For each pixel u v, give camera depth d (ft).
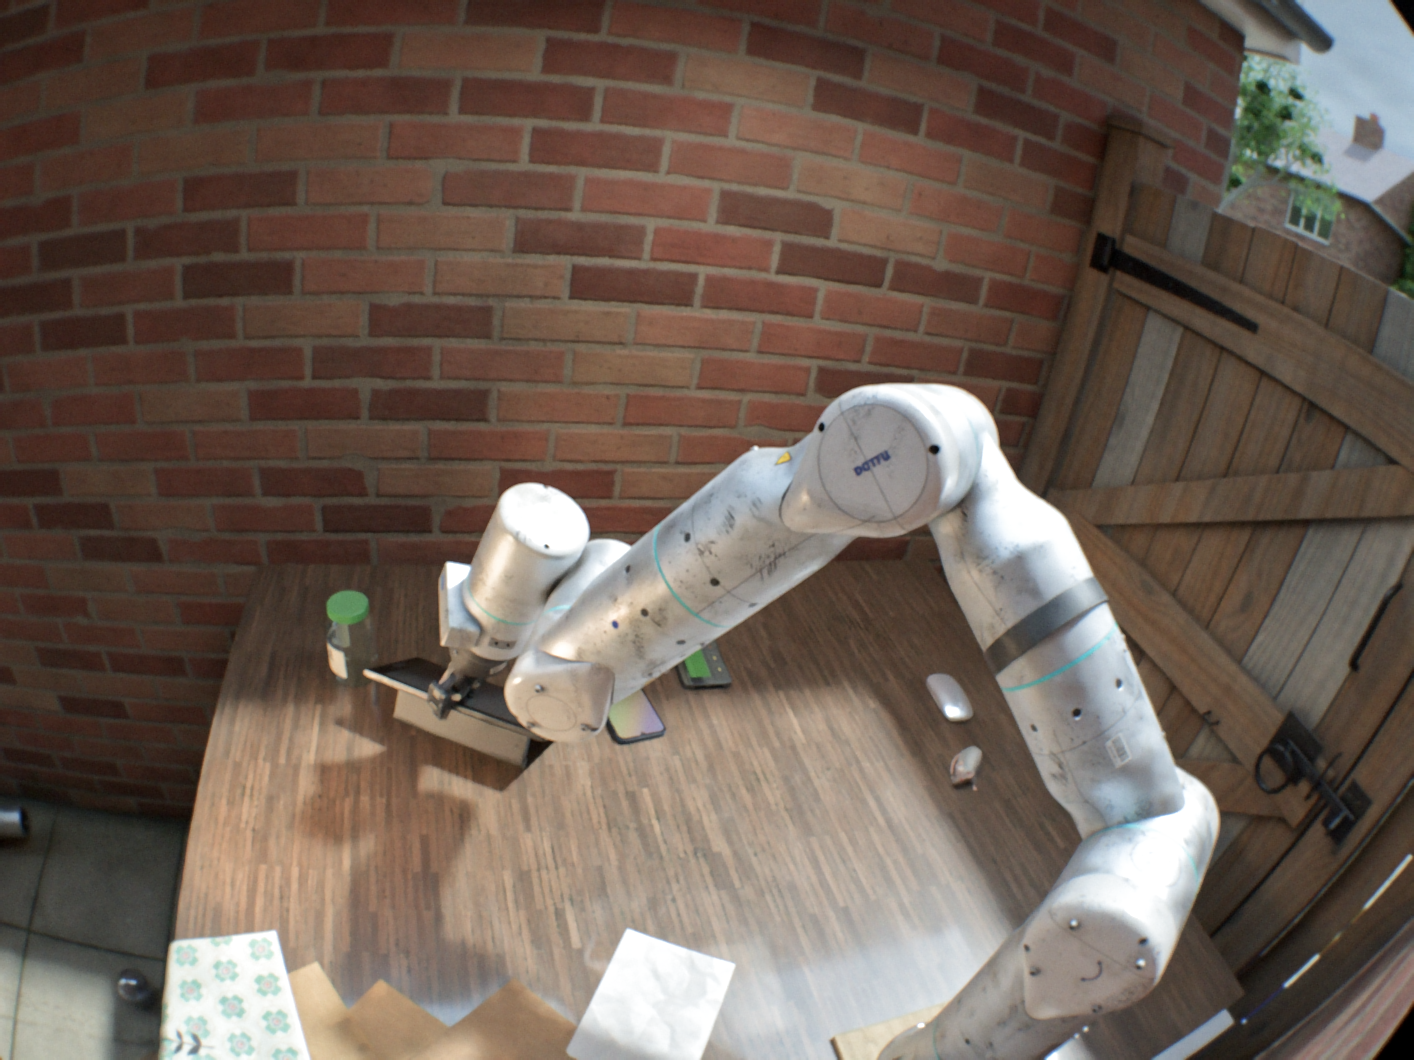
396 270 3.851
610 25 3.442
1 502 3.680
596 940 2.642
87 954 3.940
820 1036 2.367
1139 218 4.260
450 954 2.460
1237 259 3.512
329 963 2.284
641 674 2.243
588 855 2.996
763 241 4.276
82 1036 3.293
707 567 1.962
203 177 3.252
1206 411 3.887
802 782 3.527
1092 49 3.975
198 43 2.846
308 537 4.494
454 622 2.726
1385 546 2.634
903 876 3.084
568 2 3.323
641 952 2.621
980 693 4.263
